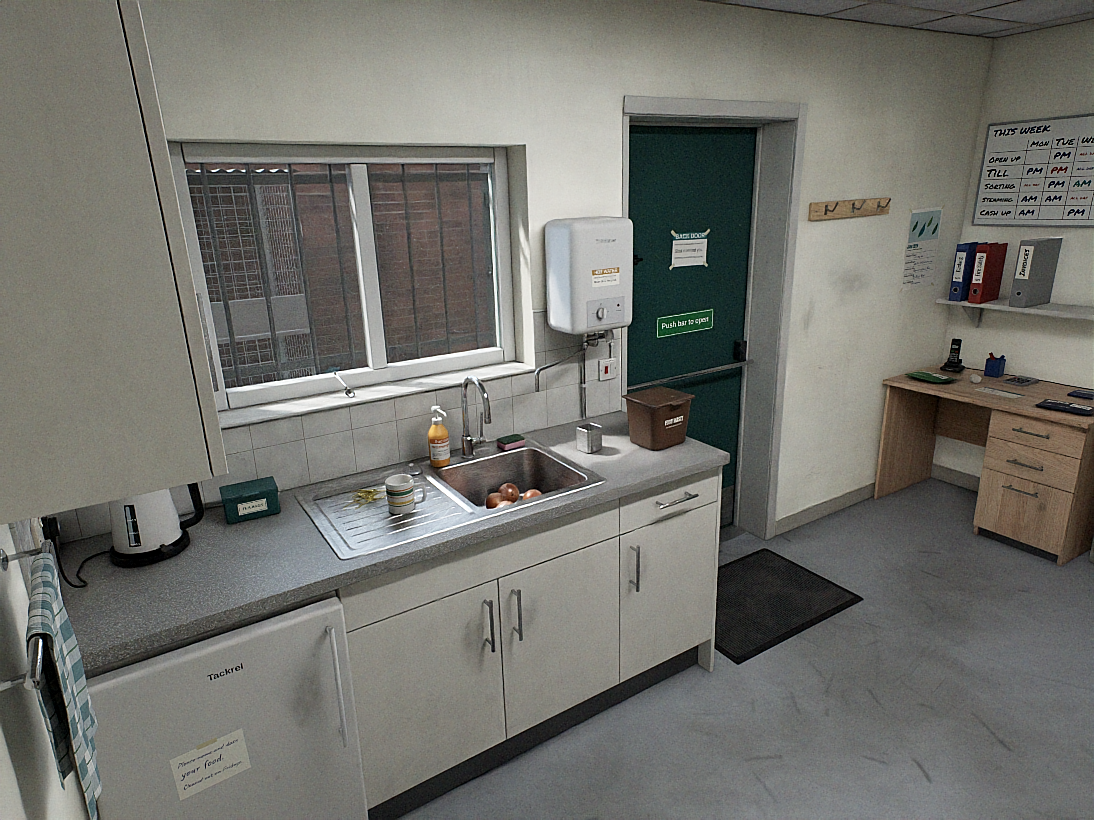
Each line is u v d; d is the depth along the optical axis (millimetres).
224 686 1600
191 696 1565
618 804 2143
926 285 3923
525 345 2654
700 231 3187
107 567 1793
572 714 2428
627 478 2227
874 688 2599
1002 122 3713
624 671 2425
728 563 3451
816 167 3213
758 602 3120
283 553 1828
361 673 1855
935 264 3922
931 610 3053
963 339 4080
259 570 1750
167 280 822
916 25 3263
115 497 847
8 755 1009
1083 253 3535
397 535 1911
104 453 830
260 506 2023
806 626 2955
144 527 1784
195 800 1628
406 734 1982
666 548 2395
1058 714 2472
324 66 2003
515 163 2476
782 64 2949
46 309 769
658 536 2358
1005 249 3753
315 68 1991
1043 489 3349
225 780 1656
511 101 2332
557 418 2739
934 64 3489
